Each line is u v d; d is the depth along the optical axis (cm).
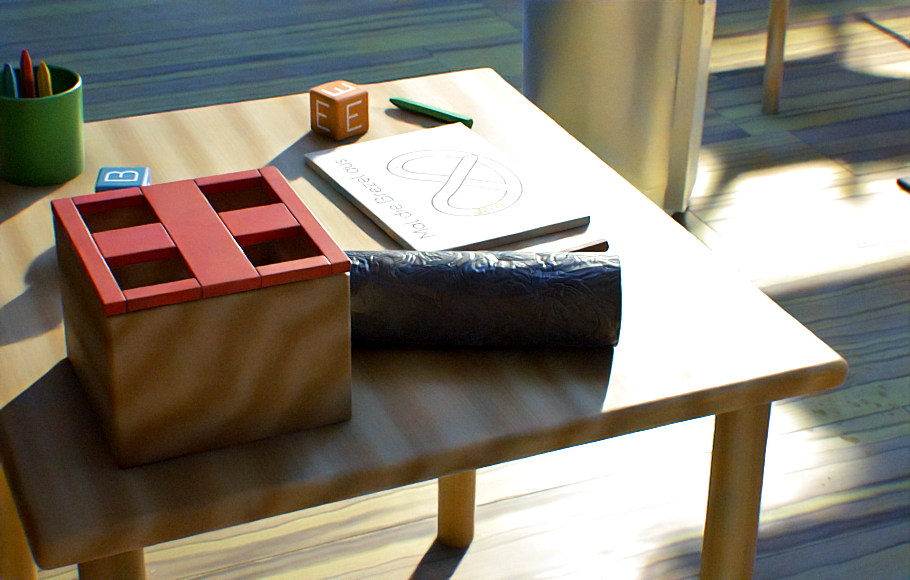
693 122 243.1
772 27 284.2
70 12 327.8
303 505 104.2
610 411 111.3
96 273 102.6
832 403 208.2
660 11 233.4
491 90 160.2
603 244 130.5
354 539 182.7
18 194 138.7
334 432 108.5
